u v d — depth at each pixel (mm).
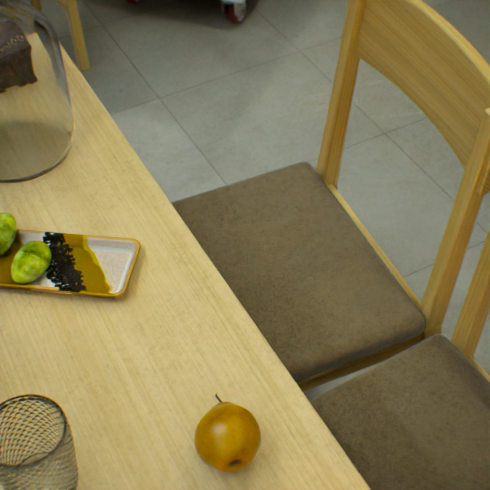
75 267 1113
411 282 2050
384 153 2368
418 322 1405
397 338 1401
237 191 1627
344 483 896
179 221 1170
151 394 982
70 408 974
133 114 2533
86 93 1375
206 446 878
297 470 909
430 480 1207
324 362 1367
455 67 1299
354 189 2276
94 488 904
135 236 1154
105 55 2747
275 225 1562
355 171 2323
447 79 1324
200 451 887
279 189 1625
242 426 880
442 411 1283
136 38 2805
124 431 950
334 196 1616
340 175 2315
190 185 2313
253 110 2521
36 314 1069
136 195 1208
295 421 950
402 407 1291
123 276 1098
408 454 1237
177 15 2888
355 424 1275
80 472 918
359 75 2615
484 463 1221
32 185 1232
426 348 1363
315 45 2733
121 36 2817
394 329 1396
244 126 2472
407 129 2433
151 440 941
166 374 1000
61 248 1136
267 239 1539
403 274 2068
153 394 982
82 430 953
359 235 1537
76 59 2739
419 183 2281
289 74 2633
